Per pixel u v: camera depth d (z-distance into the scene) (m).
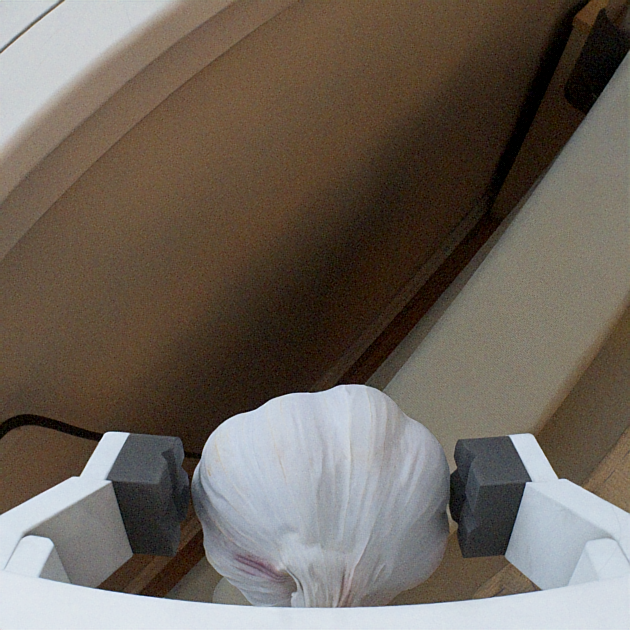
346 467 0.087
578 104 0.645
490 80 0.728
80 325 0.351
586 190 0.287
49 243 0.273
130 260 0.353
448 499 0.094
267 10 0.260
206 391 0.672
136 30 0.160
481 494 0.084
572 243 0.277
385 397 0.099
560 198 0.285
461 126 0.776
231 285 0.519
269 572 0.084
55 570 0.064
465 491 0.092
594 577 0.061
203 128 0.318
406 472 0.089
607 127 0.300
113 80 0.167
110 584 0.988
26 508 0.072
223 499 0.089
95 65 0.157
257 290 0.583
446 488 0.093
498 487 0.084
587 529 0.072
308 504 0.083
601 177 0.289
